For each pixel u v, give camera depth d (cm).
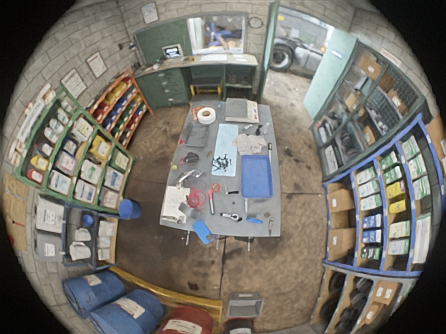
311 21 305.6
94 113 108.9
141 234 145.1
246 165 89.1
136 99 189.2
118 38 86.8
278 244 138.1
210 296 111.0
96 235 104.4
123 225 148.8
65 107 48.8
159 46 144.5
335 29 58.7
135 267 123.0
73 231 78.7
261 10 80.7
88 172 96.4
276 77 296.8
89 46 47.2
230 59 152.4
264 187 82.4
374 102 72.3
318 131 193.4
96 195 106.5
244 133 101.0
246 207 76.1
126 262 124.6
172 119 227.5
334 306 59.8
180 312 77.0
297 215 151.7
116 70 125.1
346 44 61.1
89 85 86.9
